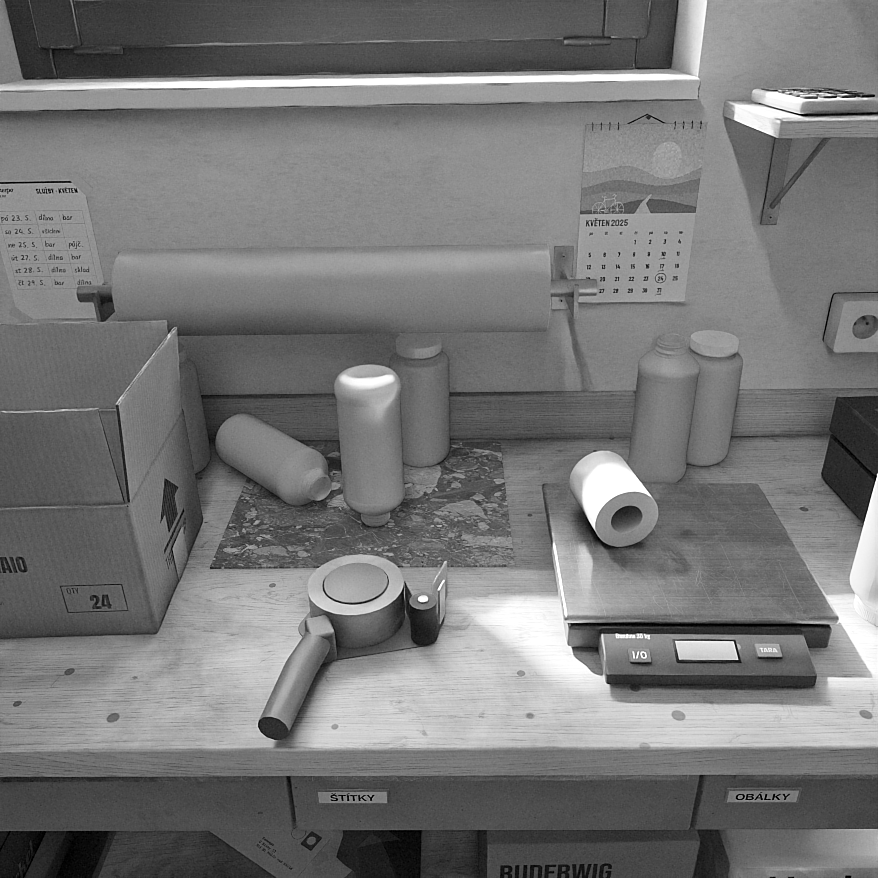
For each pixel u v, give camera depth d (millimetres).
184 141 1168
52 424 813
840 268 1245
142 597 930
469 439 1369
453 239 1230
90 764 818
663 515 1066
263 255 1098
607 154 1166
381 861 1451
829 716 831
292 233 1228
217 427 1364
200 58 1245
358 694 868
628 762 810
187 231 1229
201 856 1469
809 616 889
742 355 1313
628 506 1027
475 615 977
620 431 1360
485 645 931
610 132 1152
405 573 1051
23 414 806
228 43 1218
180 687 881
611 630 895
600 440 1359
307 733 823
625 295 1263
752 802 896
